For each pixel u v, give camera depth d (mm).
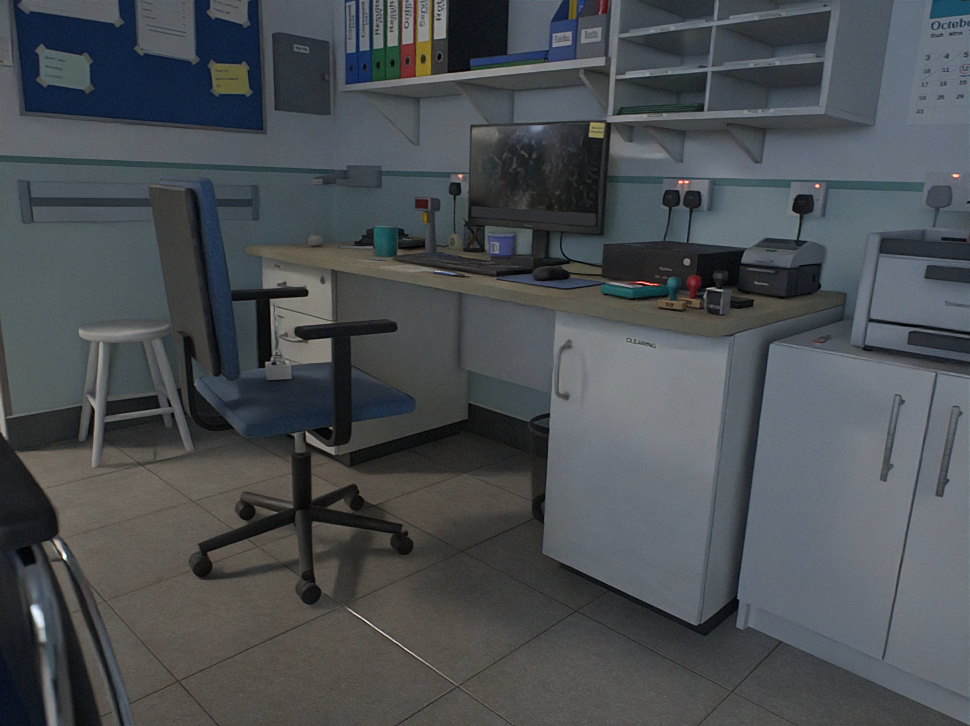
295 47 3033
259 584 1818
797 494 1537
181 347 1703
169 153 2812
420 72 2447
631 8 1892
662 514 1612
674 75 1806
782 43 1877
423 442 2814
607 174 2131
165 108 2755
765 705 1451
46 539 544
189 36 2766
